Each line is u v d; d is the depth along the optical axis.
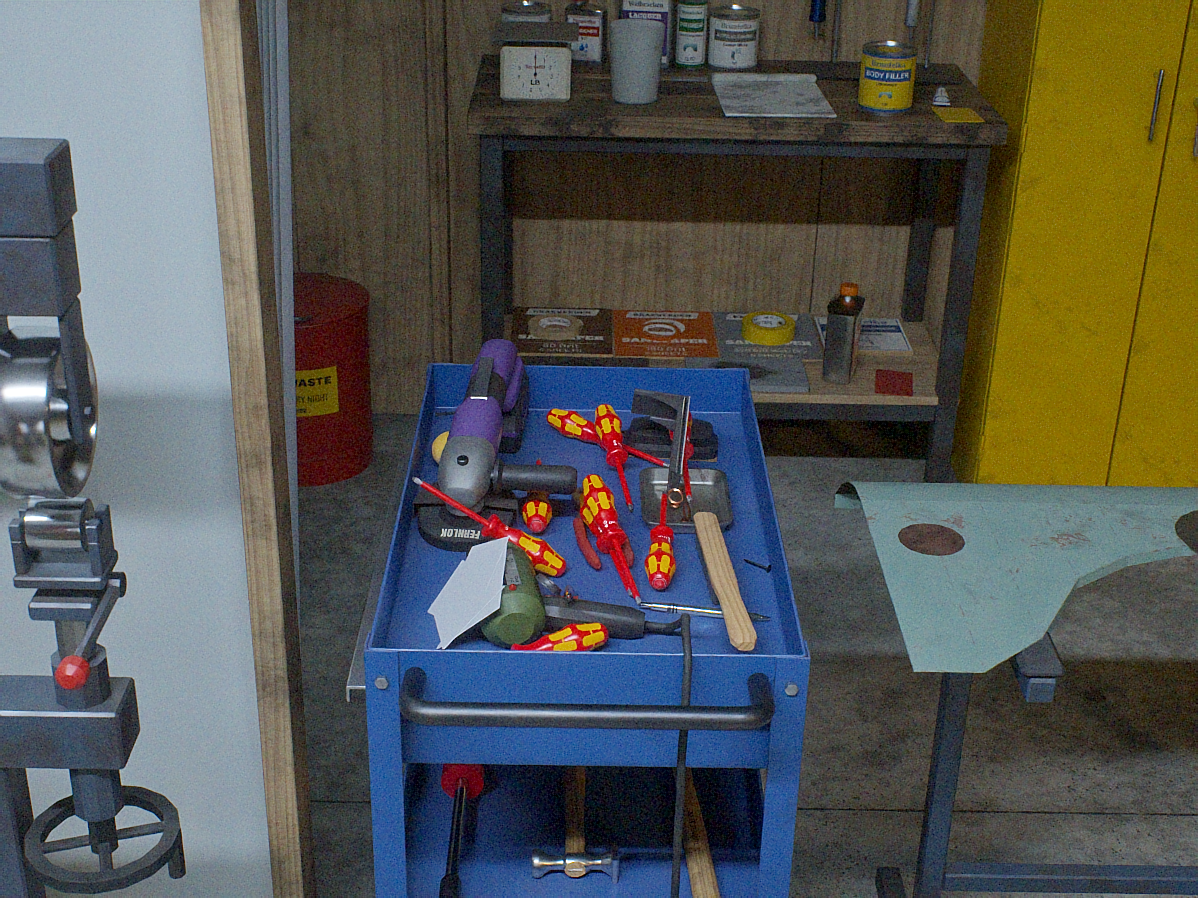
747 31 3.532
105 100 1.716
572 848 1.947
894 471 3.871
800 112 3.258
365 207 3.857
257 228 1.699
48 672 2.027
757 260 3.916
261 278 1.725
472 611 1.734
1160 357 3.528
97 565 1.474
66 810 1.668
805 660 1.629
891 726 2.958
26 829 1.631
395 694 1.646
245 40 1.622
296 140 3.787
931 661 1.734
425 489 1.846
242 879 2.169
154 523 1.936
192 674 2.028
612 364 3.612
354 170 3.818
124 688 1.570
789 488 3.782
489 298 3.419
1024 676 1.755
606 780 2.106
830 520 3.648
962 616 1.816
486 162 3.292
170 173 1.751
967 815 2.737
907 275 3.874
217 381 1.856
